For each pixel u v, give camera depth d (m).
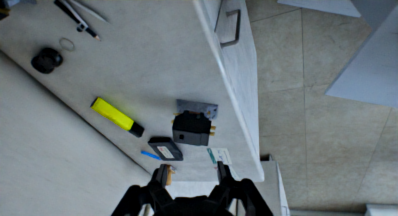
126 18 0.347
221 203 0.199
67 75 0.476
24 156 0.474
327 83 1.472
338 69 1.374
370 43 0.454
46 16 0.367
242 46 0.776
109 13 0.345
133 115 0.559
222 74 0.409
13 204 0.444
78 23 0.357
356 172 2.327
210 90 0.445
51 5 0.349
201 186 1.347
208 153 0.657
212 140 0.595
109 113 0.524
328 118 1.739
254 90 0.950
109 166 0.692
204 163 0.715
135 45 0.386
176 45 0.372
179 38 0.361
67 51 0.421
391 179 2.328
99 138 0.669
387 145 1.891
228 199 0.203
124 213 0.174
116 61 0.422
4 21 0.388
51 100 0.544
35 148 0.496
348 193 2.761
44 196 0.501
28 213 0.467
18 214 0.450
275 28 1.229
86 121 0.633
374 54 0.471
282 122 1.866
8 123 0.454
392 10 0.400
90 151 0.632
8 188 0.440
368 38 0.451
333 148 2.049
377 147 1.934
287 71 1.445
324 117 1.737
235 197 0.215
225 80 0.421
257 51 1.362
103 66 0.438
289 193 3.054
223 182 0.213
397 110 1.563
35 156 0.494
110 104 0.537
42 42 0.413
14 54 0.450
